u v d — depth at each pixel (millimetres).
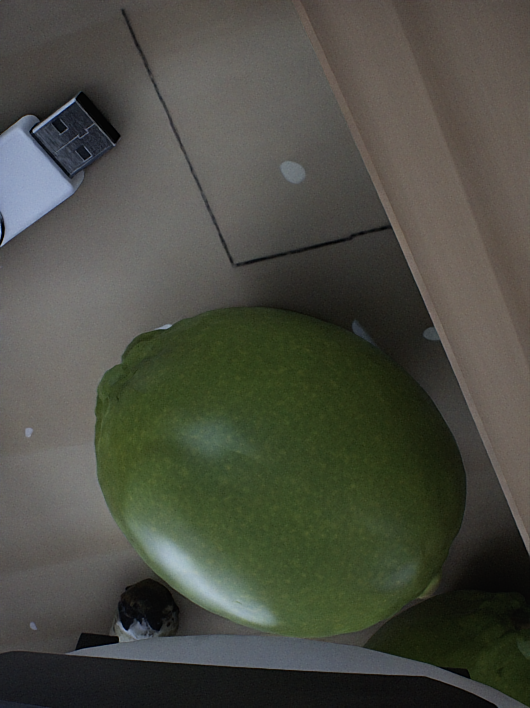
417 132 165
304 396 212
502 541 279
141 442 216
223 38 223
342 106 166
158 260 254
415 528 214
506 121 161
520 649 249
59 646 330
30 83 236
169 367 220
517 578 285
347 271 247
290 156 235
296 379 214
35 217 242
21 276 263
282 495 207
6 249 259
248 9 219
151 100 233
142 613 291
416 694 63
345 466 209
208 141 236
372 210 238
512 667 247
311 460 208
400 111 163
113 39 227
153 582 298
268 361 216
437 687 64
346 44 159
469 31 155
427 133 165
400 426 217
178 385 216
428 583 230
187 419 212
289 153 234
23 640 332
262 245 247
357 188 236
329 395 213
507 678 245
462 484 228
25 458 293
